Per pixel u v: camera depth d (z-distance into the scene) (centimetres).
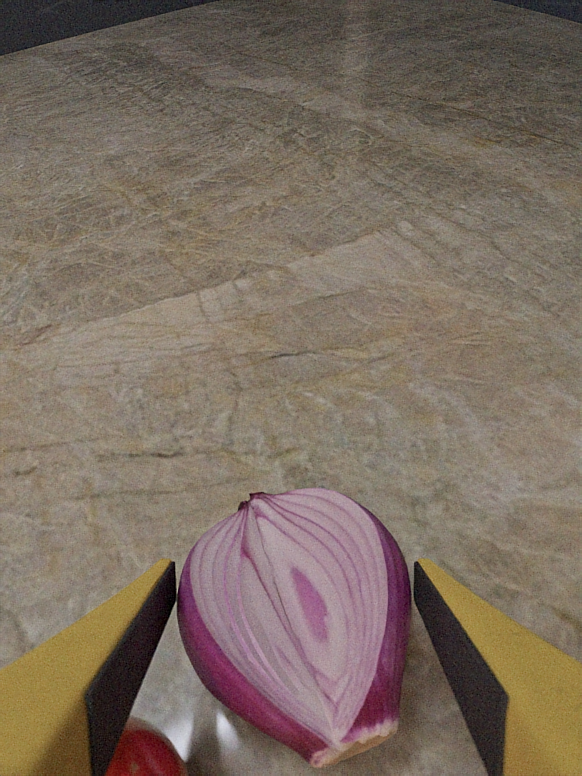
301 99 50.4
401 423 25.5
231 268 33.9
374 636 14.3
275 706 13.5
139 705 18.3
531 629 19.3
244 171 41.8
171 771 12.3
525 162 41.0
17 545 22.3
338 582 15.6
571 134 43.8
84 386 27.9
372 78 53.1
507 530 21.8
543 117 46.1
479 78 52.1
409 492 23.1
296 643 15.4
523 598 20.0
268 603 16.0
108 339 30.2
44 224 38.2
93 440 25.7
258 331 30.0
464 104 48.3
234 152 44.0
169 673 18.9
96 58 60.8
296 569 16.7
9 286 33.7
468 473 23.6
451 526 22.0
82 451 25.3
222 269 33.8
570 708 8.7
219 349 29.3
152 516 22.9
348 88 51.6
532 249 33.9
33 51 63.7
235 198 39.3
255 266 33.9
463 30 61.7
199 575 15.4
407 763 16.9
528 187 38.7
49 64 60.3
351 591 15.2
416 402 26.3
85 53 62.1
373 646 14.1
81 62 60.1
